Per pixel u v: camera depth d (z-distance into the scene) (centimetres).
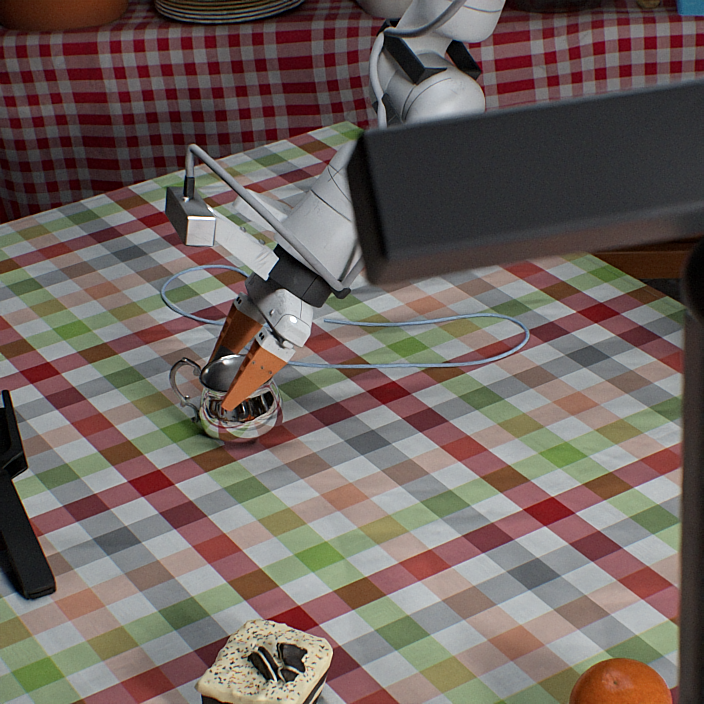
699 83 37.7
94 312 182.2
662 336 169.6
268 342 151.7
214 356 160.7
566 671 128.8
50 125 281.1
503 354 168.2
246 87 274.5
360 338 173.5
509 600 136.4
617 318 173.2
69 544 147.0
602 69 264.1
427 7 147.7
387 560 141.9
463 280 182.5
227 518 148.6
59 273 190.6
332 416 161.4
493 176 36.7
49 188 286.1
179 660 133.1
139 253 193.4
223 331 161.3
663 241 347.9
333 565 141.9
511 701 126.4
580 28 262.8
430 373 166.7
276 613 137.1
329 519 147.4
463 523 145.5
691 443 42.4
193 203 150.8
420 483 151.0
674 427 155.7
